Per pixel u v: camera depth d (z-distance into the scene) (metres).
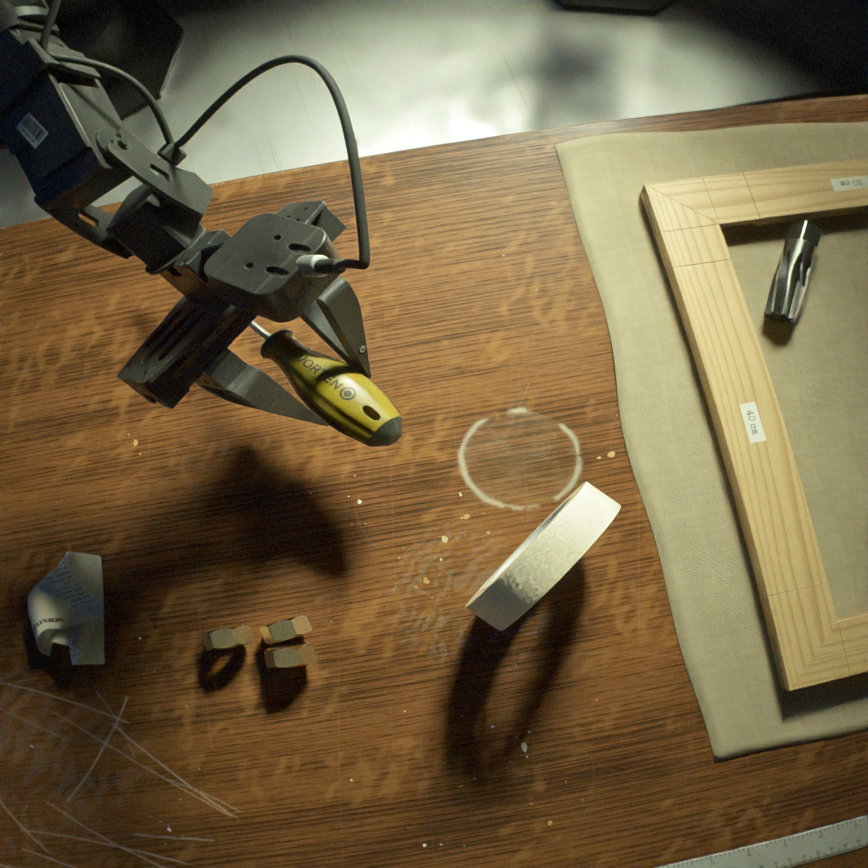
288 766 0.619
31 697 0.627
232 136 0.868
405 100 0.873
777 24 0.890
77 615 0.627
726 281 0.657
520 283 0.677
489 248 0.682
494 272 0.679
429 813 0.613
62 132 0.450
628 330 0.669
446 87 0.875
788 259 0.659
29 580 0.642
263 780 0.617
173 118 0.872
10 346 0.672
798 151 0.695
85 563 0.632
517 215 0.686
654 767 0.617
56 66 0.445
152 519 0.649
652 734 0.622
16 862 0.605
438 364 0.667
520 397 0.663
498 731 0.623
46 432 0.660
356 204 0.397
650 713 0.624
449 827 0.611
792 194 0.669
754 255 0.679
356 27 0.889
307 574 0.642
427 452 0.656
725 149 0.695
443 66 0.880
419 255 0.681
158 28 0.881
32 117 0.454
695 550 0.643
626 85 0.876
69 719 0.624
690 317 0.653
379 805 0.614
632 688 0.627
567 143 0.694
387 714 0.625
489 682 0.629
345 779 0.617
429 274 0.679
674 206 0.667
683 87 0.875
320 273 0.427
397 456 0.656
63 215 0.485
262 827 0.611
